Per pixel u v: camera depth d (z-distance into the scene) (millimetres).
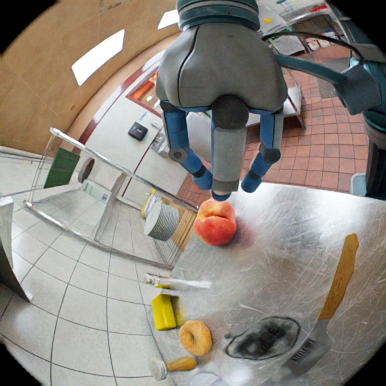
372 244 57
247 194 288
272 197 231
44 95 654
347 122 594
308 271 124
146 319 346
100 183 2331
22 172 526
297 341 72
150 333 288
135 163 2603
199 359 145
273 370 57
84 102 1726
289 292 130
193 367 124
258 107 59
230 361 110
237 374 82
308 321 82
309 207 163
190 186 2742
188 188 2775
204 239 240
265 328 120
